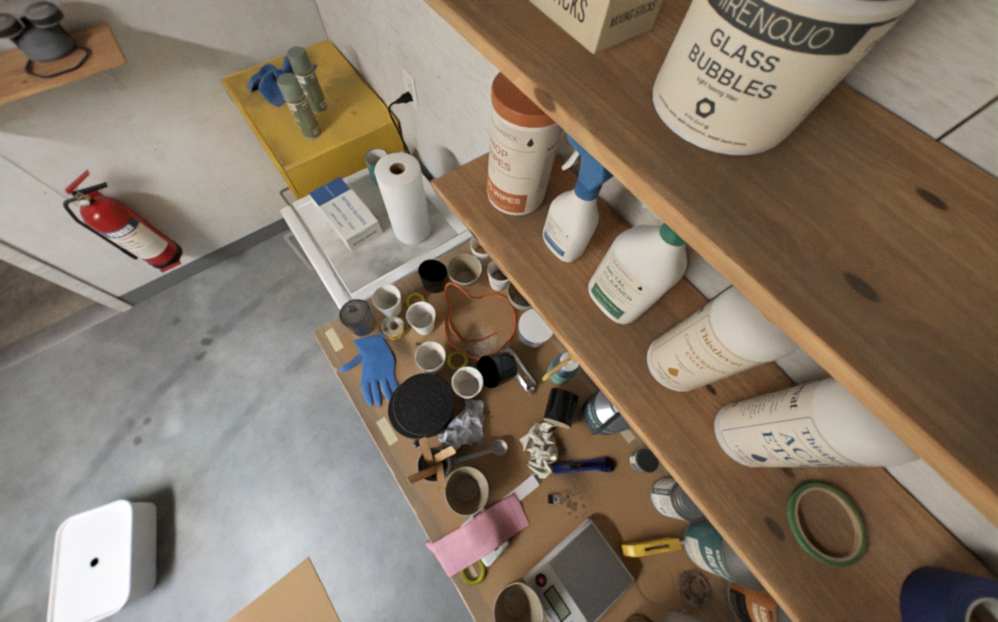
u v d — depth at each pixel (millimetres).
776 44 218
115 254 1742
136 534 1477
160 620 1466
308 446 1744
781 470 495
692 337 433
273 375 1876
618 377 541
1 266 2080
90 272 1737
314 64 1475
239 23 1367
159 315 1989
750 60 231
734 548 464
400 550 1586
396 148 1462
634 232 459
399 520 1632
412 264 1204
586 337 565
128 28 1210
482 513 836
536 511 871
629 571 828
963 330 234
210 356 1906
